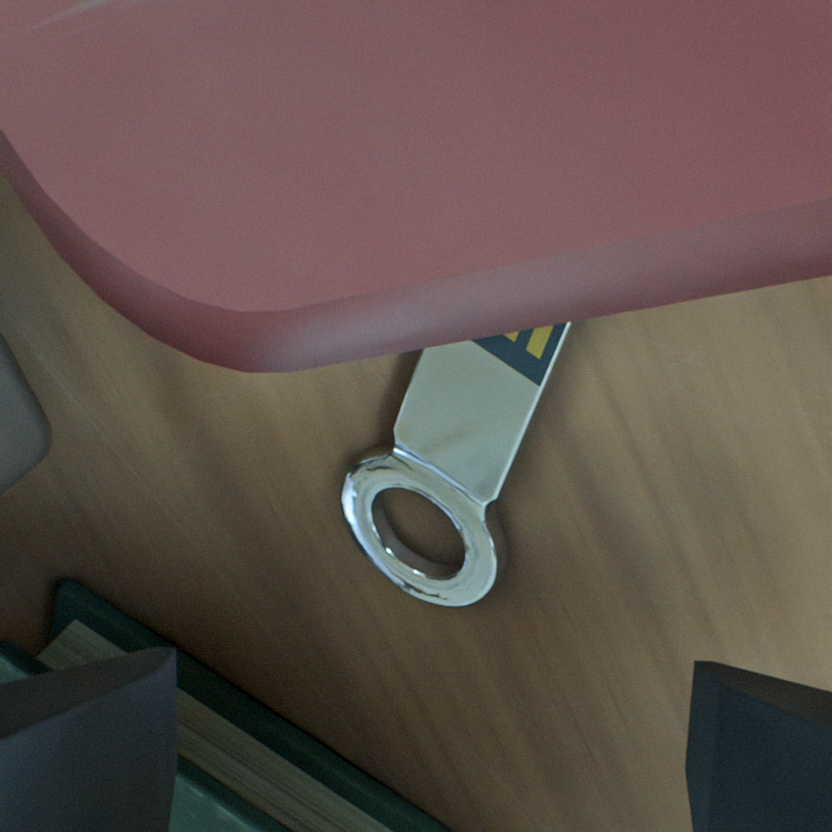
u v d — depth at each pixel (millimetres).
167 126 117
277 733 277
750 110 98
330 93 110
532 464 230
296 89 111
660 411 216
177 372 249
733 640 230
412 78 107
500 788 266
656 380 214
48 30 117
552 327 213
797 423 209
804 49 95
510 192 108
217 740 279
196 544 267
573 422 223
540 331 214
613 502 227
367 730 272
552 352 215
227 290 122
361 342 122
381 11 105
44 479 274
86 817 166
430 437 231
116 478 267
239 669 278
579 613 240
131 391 255
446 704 261
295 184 115
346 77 109
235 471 255
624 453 222
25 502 279
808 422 208
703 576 227
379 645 261
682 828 253
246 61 112
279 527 257
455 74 105
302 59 110
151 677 181
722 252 105
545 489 231
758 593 225
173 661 197
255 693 279
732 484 217
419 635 256
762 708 175
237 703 278
